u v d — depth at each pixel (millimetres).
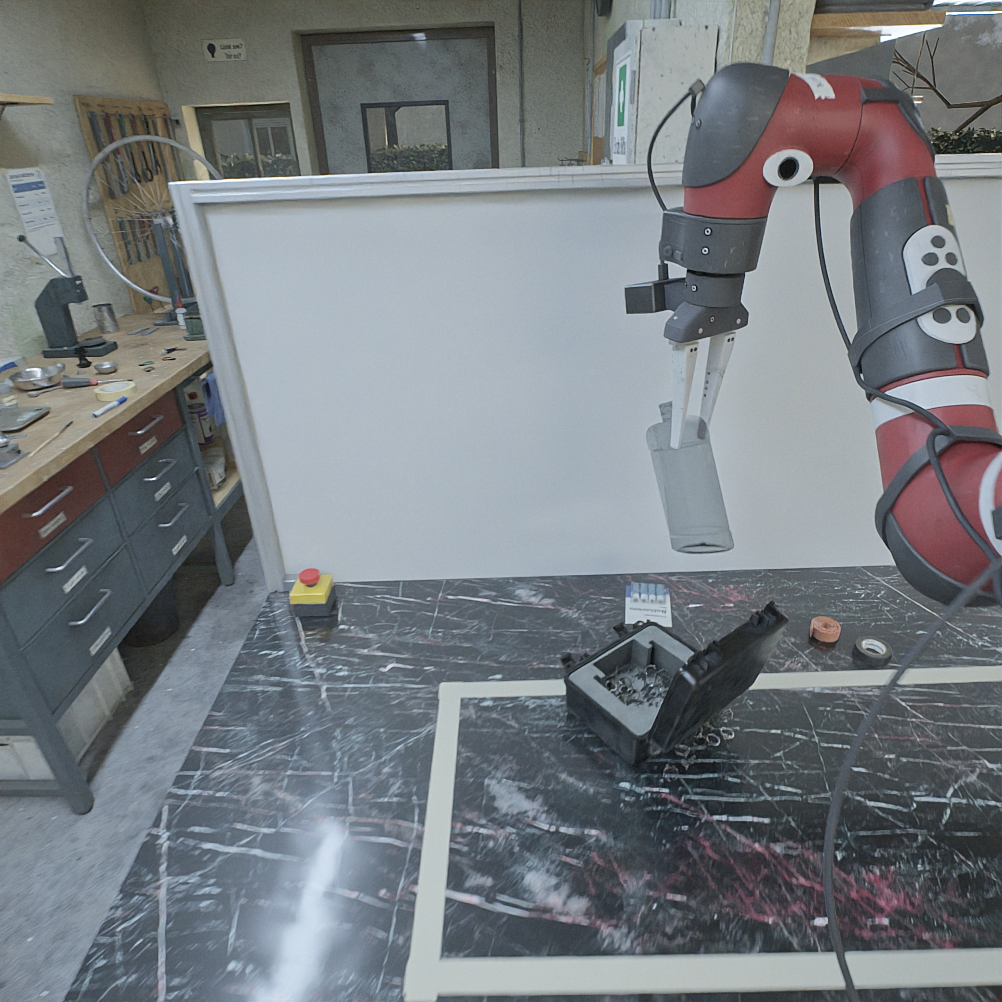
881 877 812
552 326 1152
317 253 1093
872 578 1354
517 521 1338
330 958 752
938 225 562
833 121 592
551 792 937
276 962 750
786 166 668
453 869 842
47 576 1617
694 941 756
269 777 974
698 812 901
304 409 1222
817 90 587
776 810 899
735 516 1335
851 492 1310
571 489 1304
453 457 1270
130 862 1625
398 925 783
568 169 1009
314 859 859
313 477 1288
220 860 861
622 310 1140
